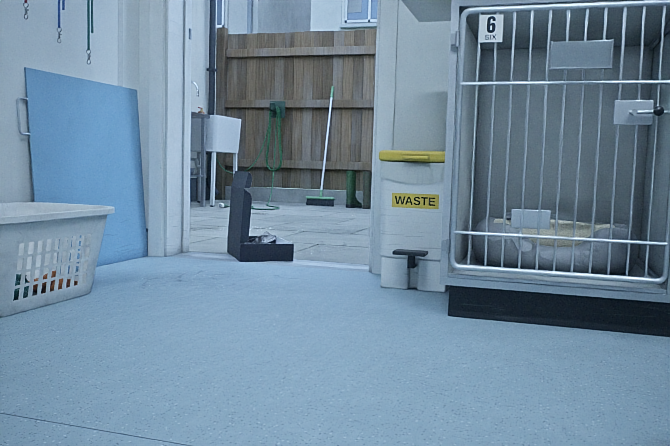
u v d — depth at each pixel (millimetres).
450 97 1806
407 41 2539
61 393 1190
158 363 1382
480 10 1747
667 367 1459
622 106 1659
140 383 1255
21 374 1287
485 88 2435
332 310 1936
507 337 1681
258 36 7291
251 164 7381
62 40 2433
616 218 2334
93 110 2596
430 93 2527
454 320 1853
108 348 1481
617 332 1768
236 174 3055
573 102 2349
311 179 7225
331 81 7085
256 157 7402
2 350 1443
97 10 2612
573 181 2367
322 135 7152
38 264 2189
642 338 1711
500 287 1803
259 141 7380
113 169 2707
